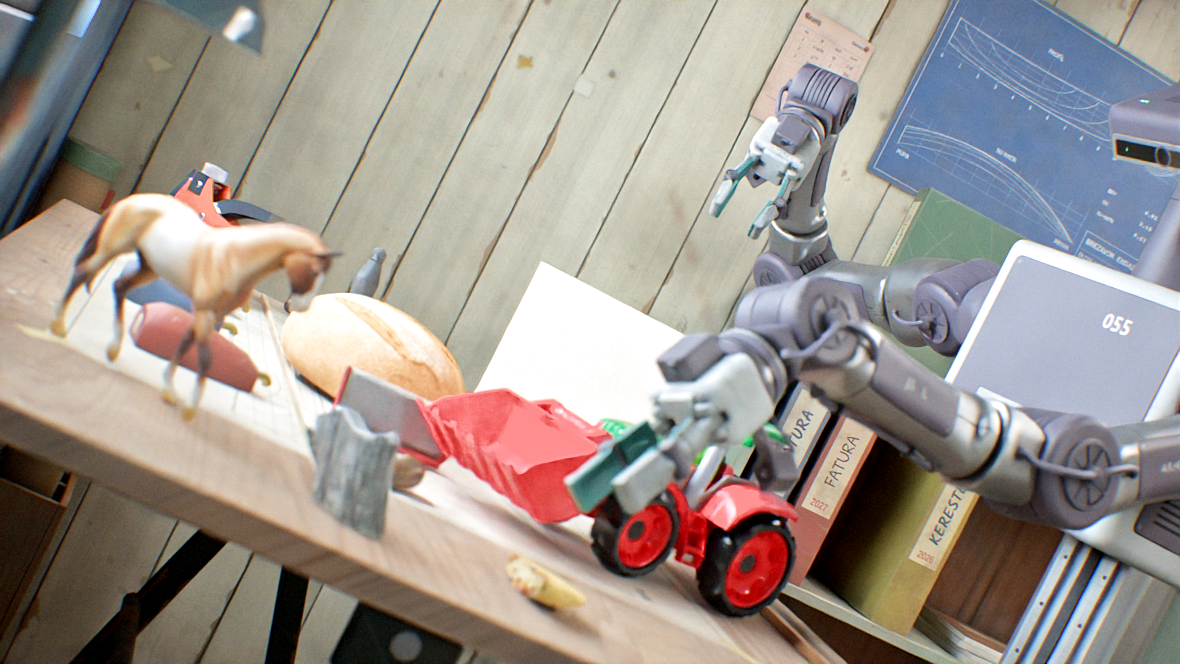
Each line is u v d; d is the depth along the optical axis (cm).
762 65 284.5
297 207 270.8
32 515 232.0
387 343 152.7
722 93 283.6
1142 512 163.7
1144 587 181.4
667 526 140.5
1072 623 184.7
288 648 204.7
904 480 283.4
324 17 267.7
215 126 266.2
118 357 123.3
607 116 279.9
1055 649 185.1
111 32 250.4
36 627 270.7
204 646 277.2
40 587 270.0
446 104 273.8
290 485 110.2
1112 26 297.8
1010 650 189.5
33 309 125.0
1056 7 295.0
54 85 207.2
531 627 104.8
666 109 281.9
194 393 111.8
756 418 116.7
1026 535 306.8
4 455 251.0
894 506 282.3
